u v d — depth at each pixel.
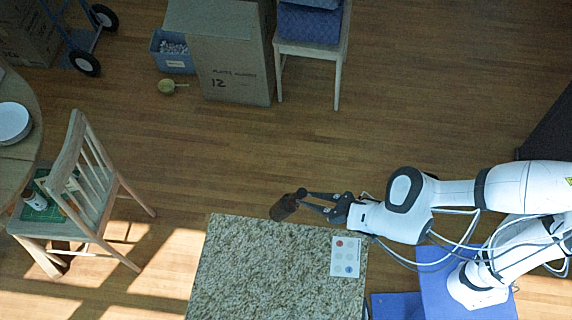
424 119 2.689
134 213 2.430
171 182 2.505
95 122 2.652
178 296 2.259
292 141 2.618
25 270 2.301
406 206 0.922
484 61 2.867
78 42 2.877
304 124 2.664
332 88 2.769
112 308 2.232
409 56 2.875
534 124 2.686
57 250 2.119
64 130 2.628
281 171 2.540
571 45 2.928
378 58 2.865
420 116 2.697
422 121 2.683
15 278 2.284
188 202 2.459
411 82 2.795
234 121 2.666
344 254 1.375
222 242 1.385
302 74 2.808
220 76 2.513
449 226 2.424
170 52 2.786
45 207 1.893
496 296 1.437
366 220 0.984
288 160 2.569
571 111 2.047
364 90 2.766
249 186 2.501
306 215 2.438
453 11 3.030
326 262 1.365
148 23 2.955
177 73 2.799
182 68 2.753
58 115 2.668
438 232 2.410
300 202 1.117
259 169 2.544
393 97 2.749
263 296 1.322
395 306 2.240
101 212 1.919
